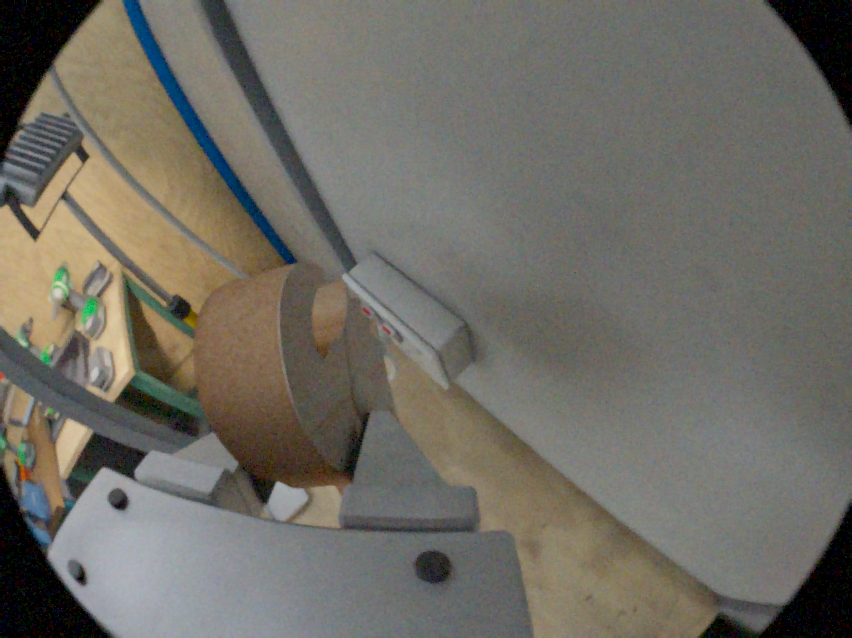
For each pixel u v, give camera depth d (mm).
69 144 250
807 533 62
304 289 89
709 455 117
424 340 250
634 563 304
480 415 445
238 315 72
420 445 438
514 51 69
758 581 125
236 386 67
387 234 243
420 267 241
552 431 284
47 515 389
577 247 108
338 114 161
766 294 58
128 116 666
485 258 162
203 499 62
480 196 129
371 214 238
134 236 922
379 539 53
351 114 151
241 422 68
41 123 183
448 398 465
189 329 1255
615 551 320
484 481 400
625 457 197
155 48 583
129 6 370
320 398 84
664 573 284
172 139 848
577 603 295
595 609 284
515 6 57
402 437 95
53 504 429
